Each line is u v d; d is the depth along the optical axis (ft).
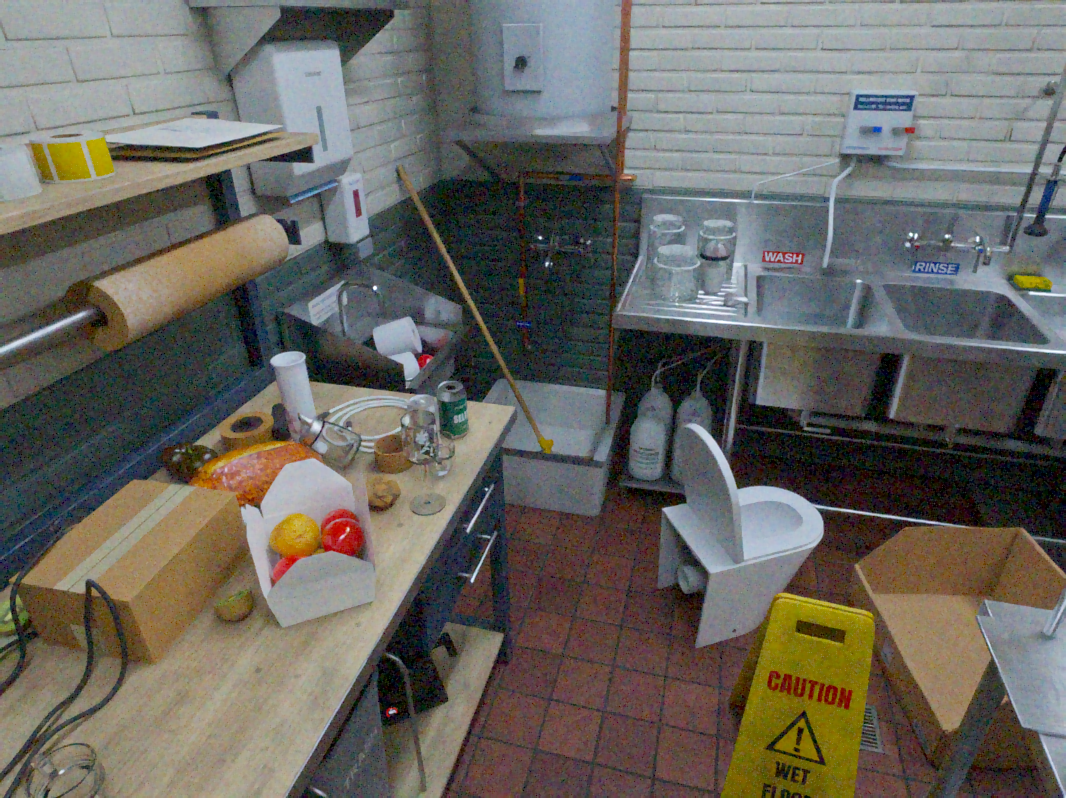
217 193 4.966
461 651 6.293
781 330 6.691
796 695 4.902
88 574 3.151
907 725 6.092
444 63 8.395
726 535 6.354
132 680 3.133
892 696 6.350
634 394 9.938
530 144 8.601
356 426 5.106
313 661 3.221
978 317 7.722
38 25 3.638
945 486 9.207
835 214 7.916
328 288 6.538
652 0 7.512
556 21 6.430
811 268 8.257
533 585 7.650
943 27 6.978
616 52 7.863
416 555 3.860
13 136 3.593
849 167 7.643
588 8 6.497
